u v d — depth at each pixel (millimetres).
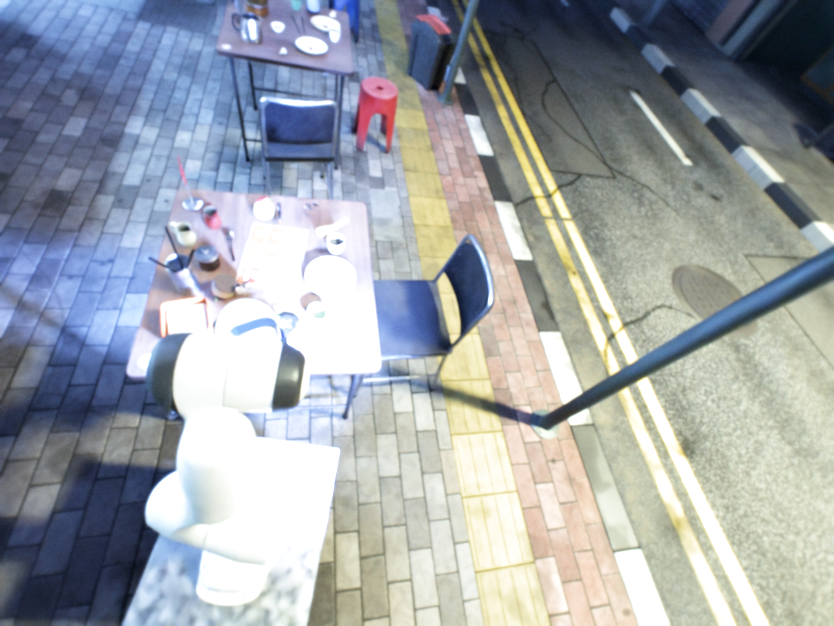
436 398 2075
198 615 871
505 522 1810
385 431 1922
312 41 2319
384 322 1705
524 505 1873
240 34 2206
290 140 2030
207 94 3043
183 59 3222
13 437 1590
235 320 598
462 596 1621
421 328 1729
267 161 2135
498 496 1867
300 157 2175
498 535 1777
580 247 3017
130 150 2553
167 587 885
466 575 1663
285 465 1069
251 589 906
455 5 5198
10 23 2976
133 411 1727
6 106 2525
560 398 2243
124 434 1673
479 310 1508
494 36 4916
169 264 1185
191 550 928
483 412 2092
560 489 1953
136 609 856
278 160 2154
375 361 1287
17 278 1941
